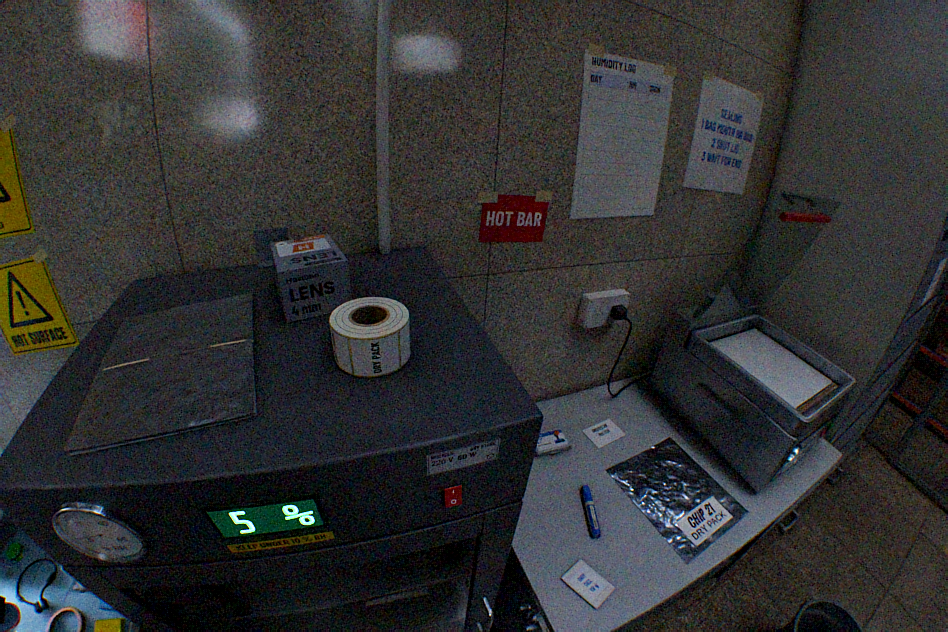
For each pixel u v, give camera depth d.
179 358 0.363
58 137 0.400
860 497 1.430
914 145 0.581
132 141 0.462
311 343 0.427
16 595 0.356
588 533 0.698
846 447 1.486
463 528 0.402
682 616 1.094
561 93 0.684
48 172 0.414
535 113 0.687
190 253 0.583
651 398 1.077
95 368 0.338
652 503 0.745
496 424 0.337
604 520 0.724
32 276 0.463
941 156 0.522
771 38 0.771
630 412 1.024
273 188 0.592
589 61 0.666
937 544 1.040
